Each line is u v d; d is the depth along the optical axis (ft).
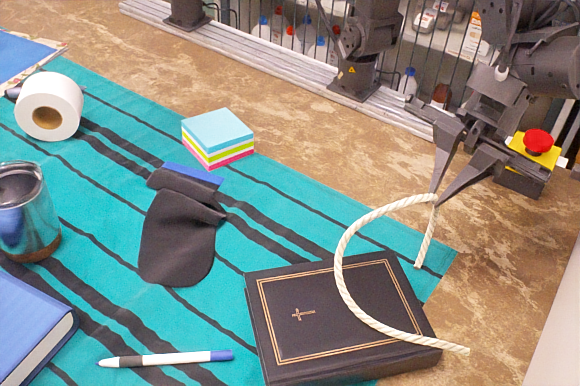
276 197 2.421
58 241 2.114
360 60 2.816
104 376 1.753
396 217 2.377
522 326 1.990
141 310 1.912
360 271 2.006
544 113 5.928
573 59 1.640
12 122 2.718
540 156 2.467
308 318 1.844
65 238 2.179
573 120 4.966
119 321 1.871
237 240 2.219
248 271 2.111
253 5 6.792
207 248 2.131
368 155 2.683
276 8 6.782
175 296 1.993
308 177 2.535
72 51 3.266
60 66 3.130
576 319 1.457
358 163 2.634
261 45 3.304
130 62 3.206
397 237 2.286
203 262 2.093
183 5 3.305
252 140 2.586
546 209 2.465
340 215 2.364
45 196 1.965
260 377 1.786
